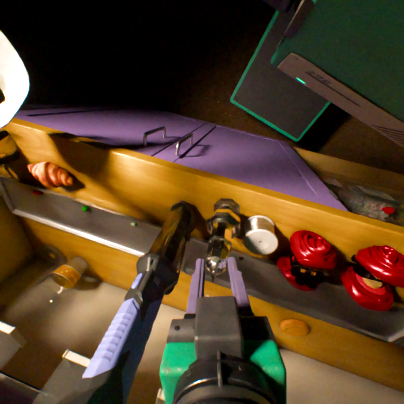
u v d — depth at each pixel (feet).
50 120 1.686
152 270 0.739
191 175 1.178
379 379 1.846
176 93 3.572
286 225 1.196
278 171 1.741
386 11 0.200
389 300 1.056
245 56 3.033
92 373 0.462
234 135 2.855
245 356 0.376
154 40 3.222
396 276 0.898
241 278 0.669
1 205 1.759
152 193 1.331
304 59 0.457
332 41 0.315
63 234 1.891
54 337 1.684
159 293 0.714
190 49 3.163
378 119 0.561
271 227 1.140
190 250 1.526
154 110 3.360
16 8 3.490
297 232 1.159
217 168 1.488
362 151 3.316
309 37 0.347
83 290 2.077
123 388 0.476
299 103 2.533
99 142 1.321
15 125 1.317
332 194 1.442
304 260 1.009
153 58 3.365
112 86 3.798
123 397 0.469
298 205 1.107
